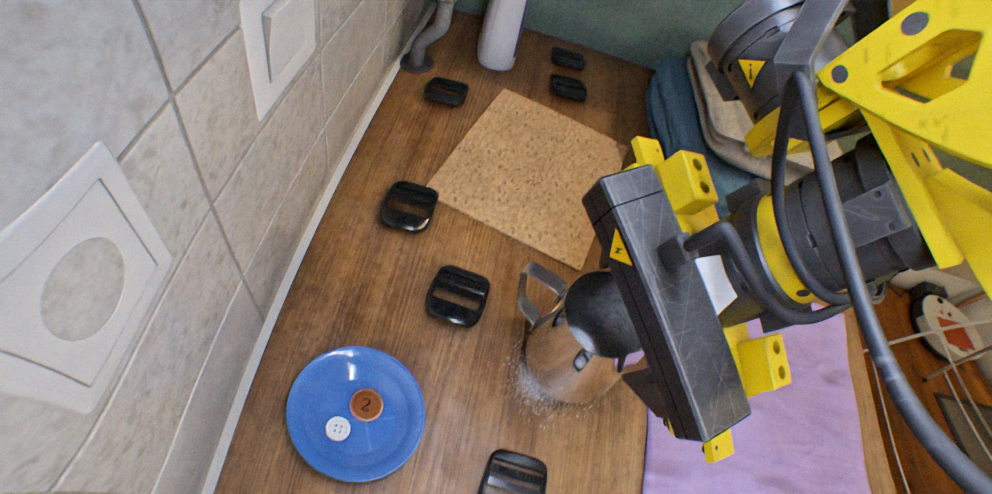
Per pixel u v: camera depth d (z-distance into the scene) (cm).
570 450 35.3
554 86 57.5
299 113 31.2
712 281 20.9
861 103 13.5
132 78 13.9
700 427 18.4
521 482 33.3
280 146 29.7
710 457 24.1
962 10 10.8
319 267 39.1
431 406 35.0
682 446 37.1
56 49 11.0
